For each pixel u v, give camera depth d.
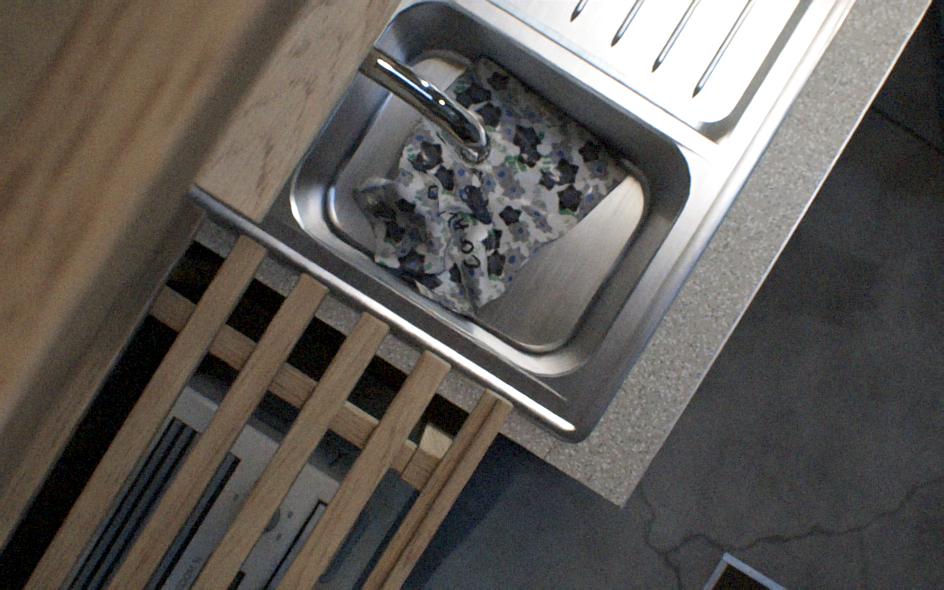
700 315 1.426
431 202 1.503
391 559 1.148
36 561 2.152
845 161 2.335
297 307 1.152
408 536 1.149
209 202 1.420
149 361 2.100
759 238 1.428
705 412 2.323
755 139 1.427
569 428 1.418
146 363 2.080
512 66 1.505
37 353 0.163
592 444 1.422
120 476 1.148
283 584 1.147
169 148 0.165
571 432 1.418
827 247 2.331
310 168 1.462
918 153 2.337
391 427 1.151
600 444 1.422
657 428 1.423
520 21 1.428
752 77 1.436
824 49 1.430
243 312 2.160
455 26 1.486
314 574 1.147
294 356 2.159
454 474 1.135
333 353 2.160
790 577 2.318
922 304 2.331
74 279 0.163
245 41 0.166
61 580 1.146
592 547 2.317
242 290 1.154
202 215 1.154
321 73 0.906
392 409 1.151
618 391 1.423
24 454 0.182
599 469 1.421
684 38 1.436
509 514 2.317
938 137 2.338
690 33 1.436
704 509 2.320
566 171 1.573
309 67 0.906
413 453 1.170
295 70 0.906
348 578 2.152
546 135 1.570
